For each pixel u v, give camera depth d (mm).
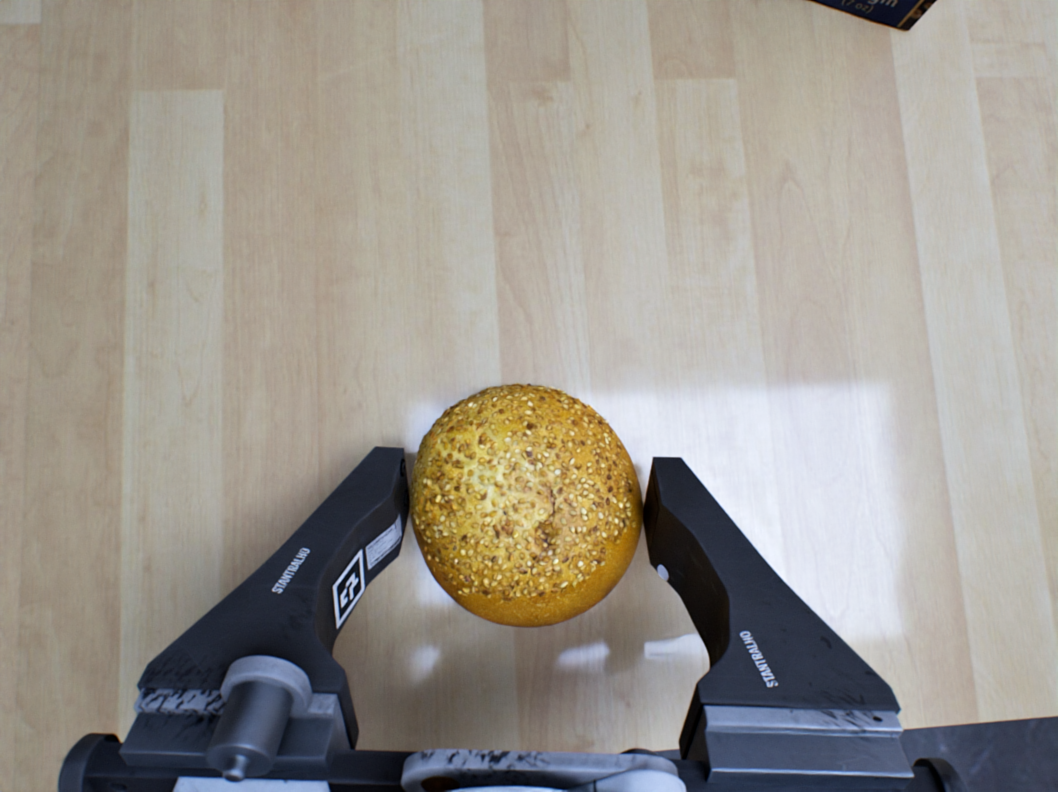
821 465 233
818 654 149
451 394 228
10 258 224
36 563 213
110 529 215
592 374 232
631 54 248
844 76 252
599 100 245
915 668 226
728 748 134
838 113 250
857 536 231
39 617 211
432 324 230
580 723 217
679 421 232
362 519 178
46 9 236
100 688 209
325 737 133
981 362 241
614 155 242
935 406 238
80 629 211
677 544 185
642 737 218
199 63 237
